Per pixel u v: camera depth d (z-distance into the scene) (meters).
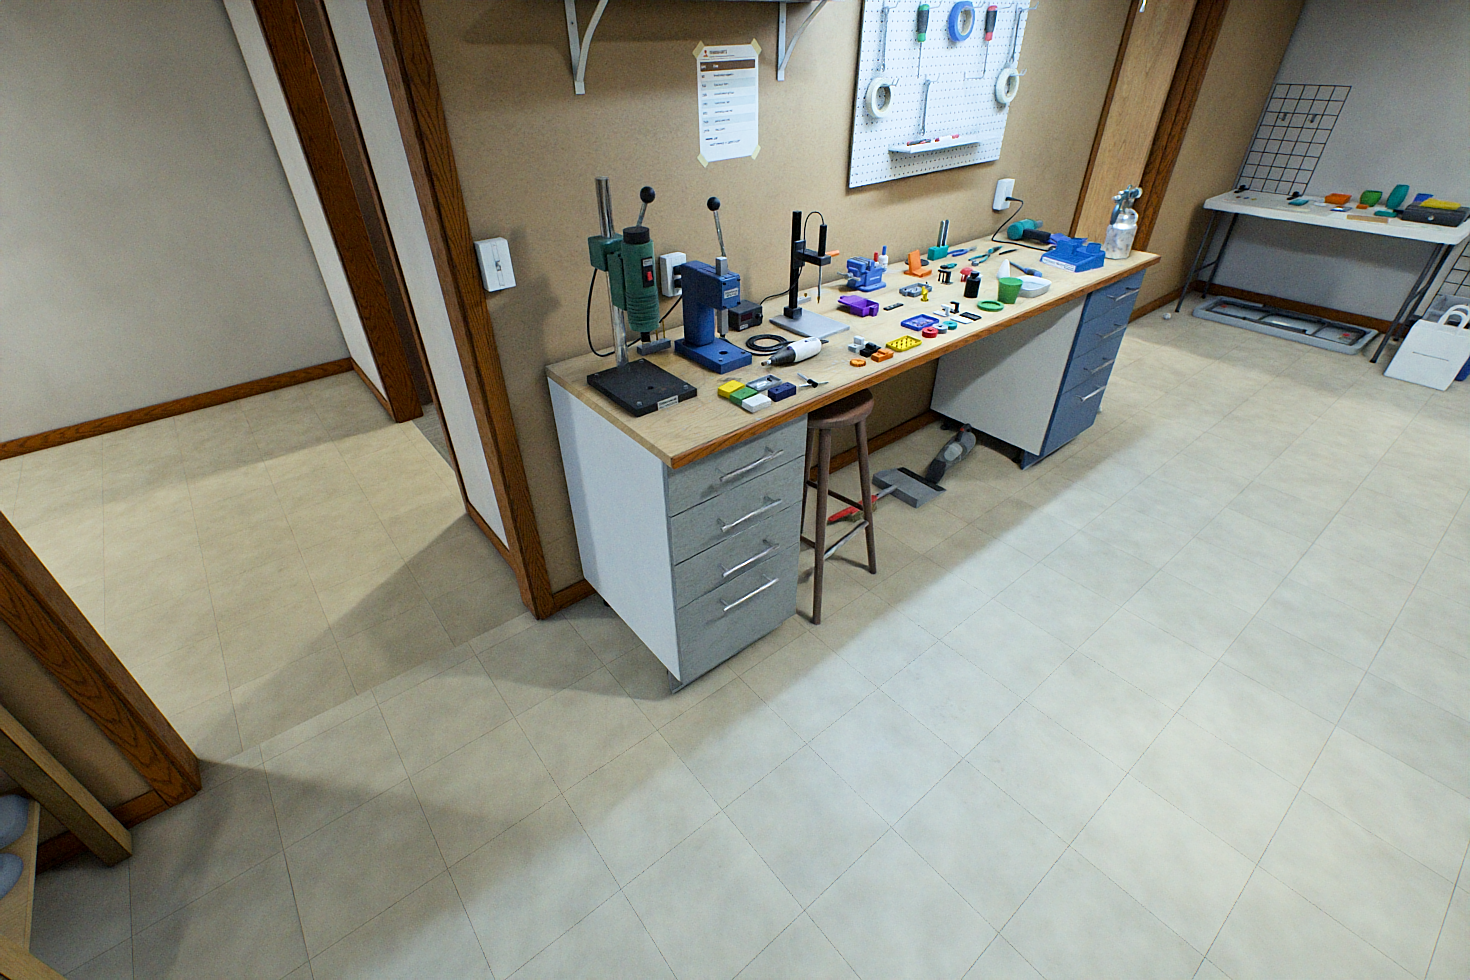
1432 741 1.843
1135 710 1.941
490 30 1.433
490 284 1.635
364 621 2.282
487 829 1.677
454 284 1.617
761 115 1.954
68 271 3.071
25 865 1.328
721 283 1.680
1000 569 2.455
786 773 1.792
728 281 1.691
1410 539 2.563
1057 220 3.295
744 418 1.585
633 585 1.939
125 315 3.263
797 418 1.707
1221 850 1.608
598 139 1.683
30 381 3.152
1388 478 2.907
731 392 1.668
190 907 1.536
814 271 2.378
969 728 1.899
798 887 1.553
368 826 1.688
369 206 3.057
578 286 1.826
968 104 2.469
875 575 2.437
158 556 2.587
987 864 1.589
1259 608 2.272
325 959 1.445
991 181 2.809
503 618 2.284
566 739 1.888
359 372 3.878
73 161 2.930
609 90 1.647
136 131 3.011
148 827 1.694
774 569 1.950
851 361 1.830
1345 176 4.137
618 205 1.795
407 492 2.927
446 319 1.976
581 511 2.067
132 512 2.832
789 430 1.708
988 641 2.167
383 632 2.239
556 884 1.566
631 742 1.877
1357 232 4.186
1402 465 2.991
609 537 1.951
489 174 1.558
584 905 1.527
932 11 2.161
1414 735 1.860
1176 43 3.550
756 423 1.564
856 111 2.145
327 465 3.122
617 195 1.781
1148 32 3.631
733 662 2.110
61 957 1.455
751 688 2.026
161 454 3.227
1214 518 2.690
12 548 1.338
